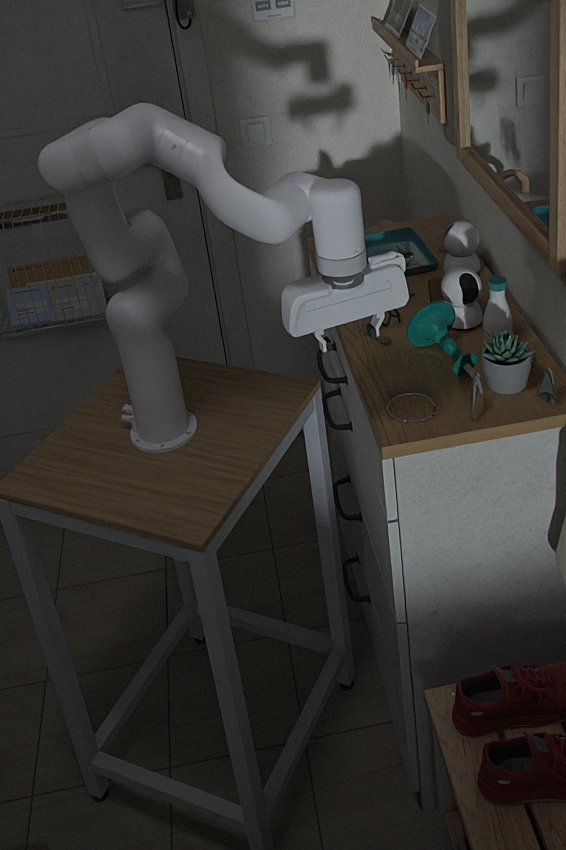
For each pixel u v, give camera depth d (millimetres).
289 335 2987
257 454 1677
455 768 1541
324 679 2091
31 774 2112
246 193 1343
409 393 1632
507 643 1764
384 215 2857
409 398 1624
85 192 1546
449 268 1981
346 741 2100
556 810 1462
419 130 2510
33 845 1965
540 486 1612
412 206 2756
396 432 1544
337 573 2056
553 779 1459
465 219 2191
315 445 1902
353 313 1445
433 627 1718
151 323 1608
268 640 2373
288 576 2559
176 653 2368
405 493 1576
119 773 1941
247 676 2283
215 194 1367
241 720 1680
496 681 1625
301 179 1403
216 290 2880
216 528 1526
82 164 1394
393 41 2326
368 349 1778
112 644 2416
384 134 2747
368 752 2071
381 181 2809
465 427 1536
